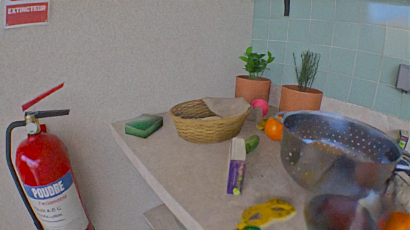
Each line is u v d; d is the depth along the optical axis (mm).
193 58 744
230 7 787
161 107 712
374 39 528
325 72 696
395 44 475
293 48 779
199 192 332
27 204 365
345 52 620
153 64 641
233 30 839
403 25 437
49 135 397
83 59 486
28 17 344
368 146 359
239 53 908
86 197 594
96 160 593
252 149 464
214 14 744
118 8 505
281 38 812
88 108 535
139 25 566
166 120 648
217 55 820
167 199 333
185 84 755
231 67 898
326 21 646
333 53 656
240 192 326
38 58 399
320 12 654
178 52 692
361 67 586
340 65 645
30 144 344
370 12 513
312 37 705
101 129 580
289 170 319
